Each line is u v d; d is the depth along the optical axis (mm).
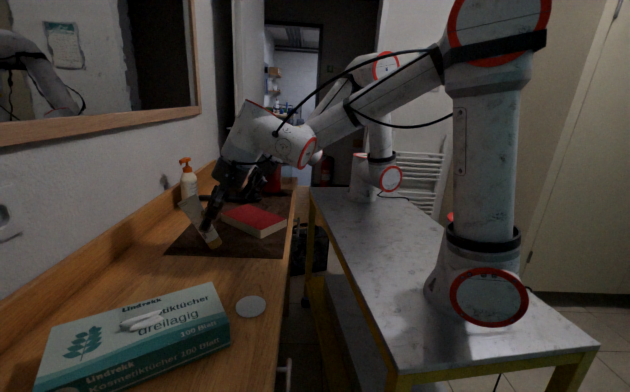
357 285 728
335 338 1245
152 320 418
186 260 665
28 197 475
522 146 1700
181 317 433
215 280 601
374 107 599
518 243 453
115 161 689
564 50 1451
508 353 549
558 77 1478
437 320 622
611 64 1342
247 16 1442
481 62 380
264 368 415
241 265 659
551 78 1520
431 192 2626
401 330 589
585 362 596
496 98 398
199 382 390
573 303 1909
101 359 359
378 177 1141
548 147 1518
